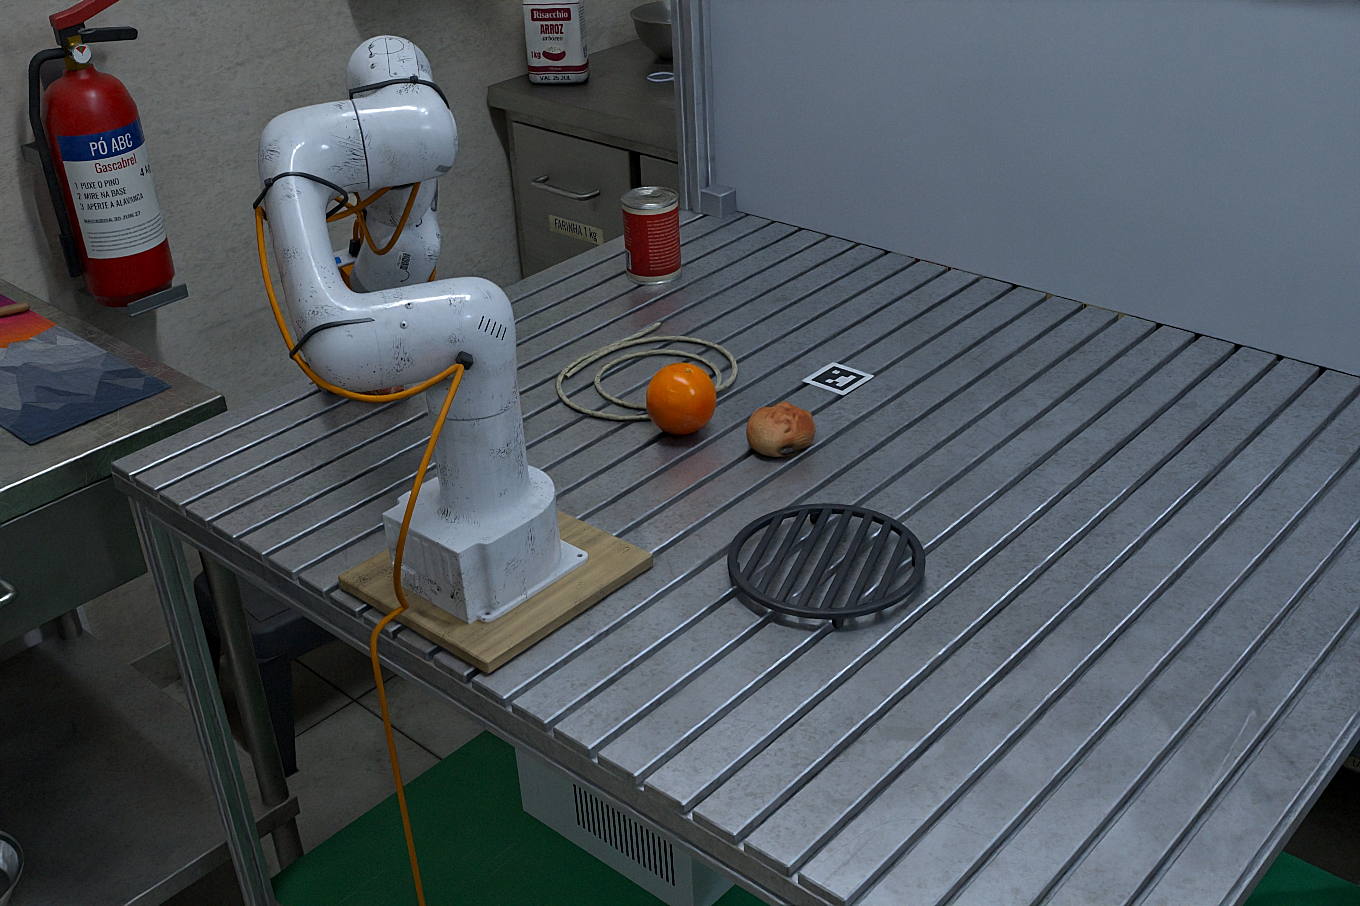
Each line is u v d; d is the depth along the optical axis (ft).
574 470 4.985
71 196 7.053
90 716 7.363
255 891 6.206
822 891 3.317
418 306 3.877
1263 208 5.292
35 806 6.805
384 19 8.471
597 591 4.288
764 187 6.880
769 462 4.970
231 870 7.451
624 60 9.490
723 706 3.881
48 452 5.373
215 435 5.329
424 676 4.209
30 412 5.653
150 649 8.637
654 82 9.009
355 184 4.182
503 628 4.142
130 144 7.027
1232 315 5.545
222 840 6.560
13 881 6.219
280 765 6.687
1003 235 6.094
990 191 6.049
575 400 5.430
